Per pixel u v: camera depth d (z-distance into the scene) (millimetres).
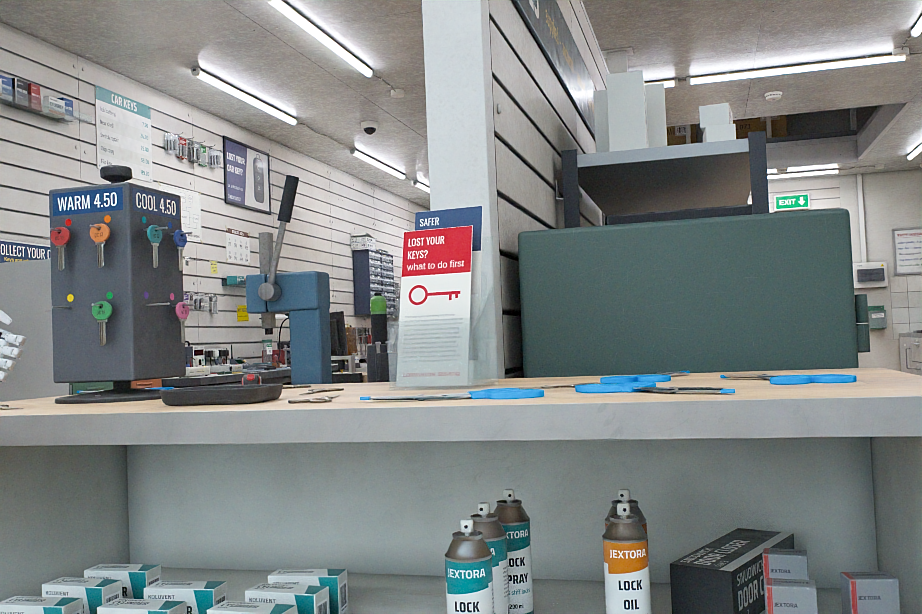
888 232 8665
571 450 1316
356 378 2014
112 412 948
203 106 5355
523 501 1333
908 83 5497
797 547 1230
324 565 1415
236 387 1084
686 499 1270
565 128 2317
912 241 8599
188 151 5254
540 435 806
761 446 1245
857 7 4141
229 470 1464
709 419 768
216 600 1111
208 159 5477
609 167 2096
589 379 1230
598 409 793
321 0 3790
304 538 1426
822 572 1220
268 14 3924
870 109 8753
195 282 5268
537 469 1329
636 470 1290
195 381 4175
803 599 845
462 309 1149
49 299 3577
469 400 903
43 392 3573
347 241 7559
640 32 4361
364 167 7401
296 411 871
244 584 1360
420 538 1374
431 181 1464
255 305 1727
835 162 7985
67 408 1056
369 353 1886
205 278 5376
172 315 1245
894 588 859
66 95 4283
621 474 1296
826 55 4858
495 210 1476
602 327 1463
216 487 1470
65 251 1186
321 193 7089
